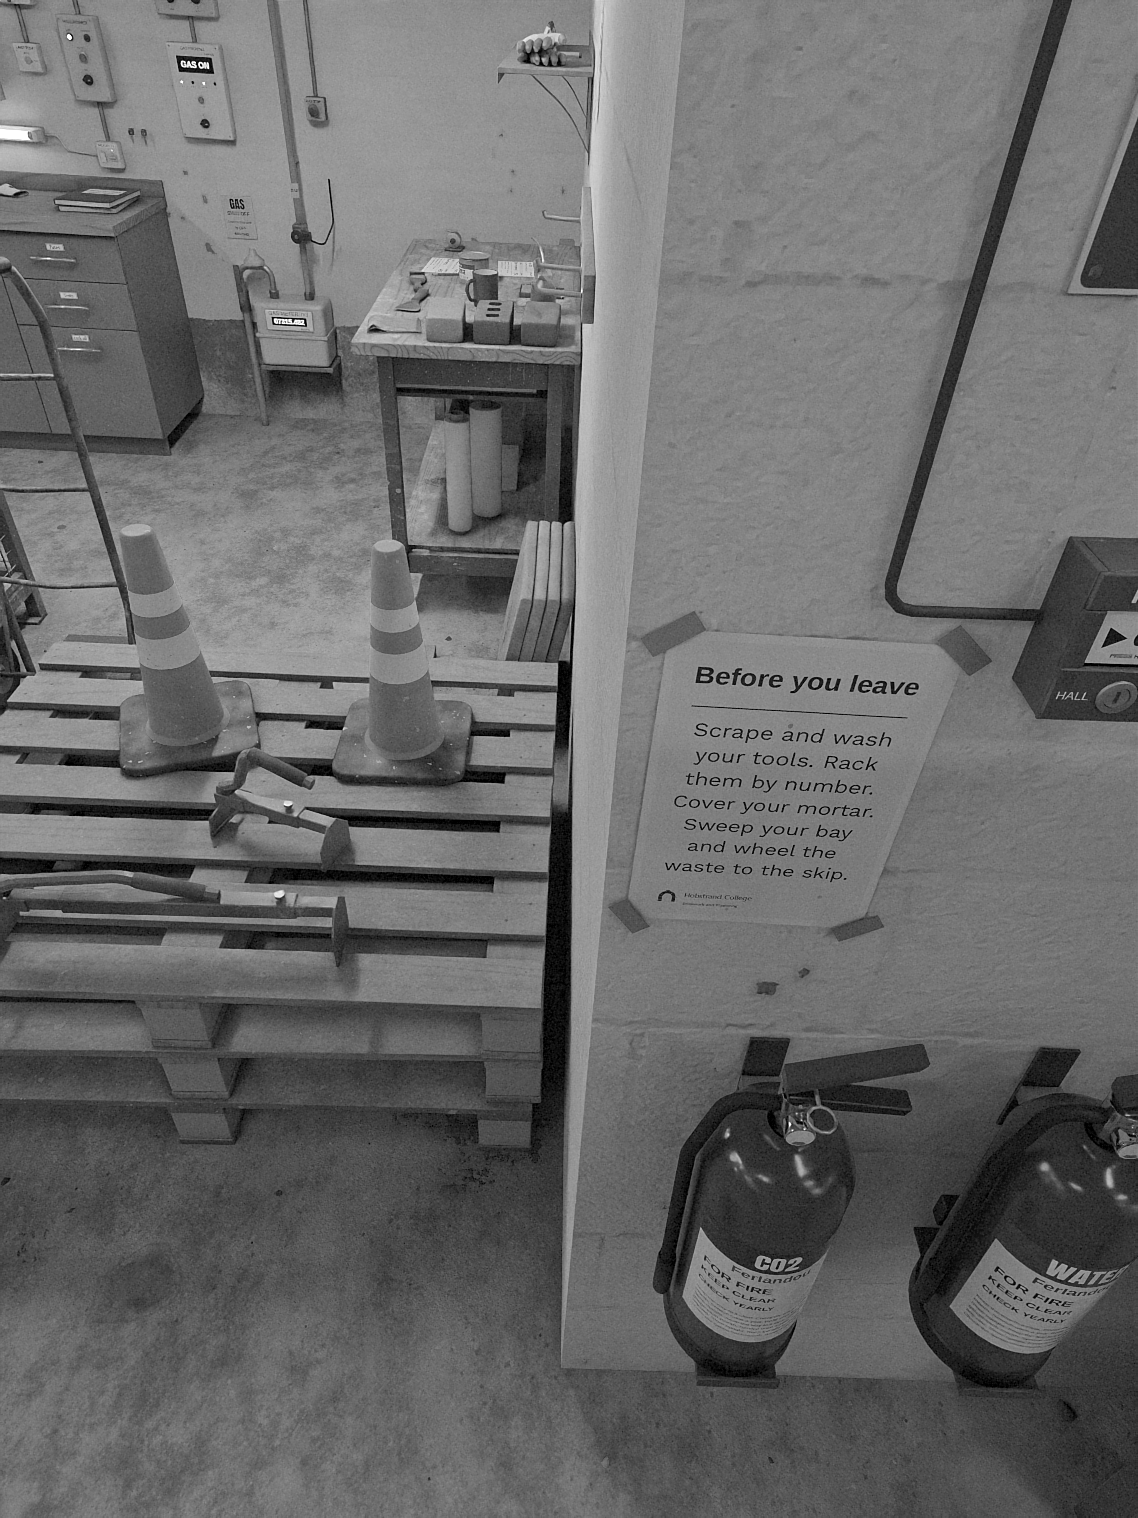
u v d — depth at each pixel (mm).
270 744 2014
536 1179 1754
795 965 891
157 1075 1731
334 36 3729
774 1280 920
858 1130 1071
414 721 1922
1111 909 837
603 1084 1020
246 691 2119
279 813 1728
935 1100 1030
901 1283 1313
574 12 3673
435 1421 1462
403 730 1925
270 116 3891
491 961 1591
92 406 4052
